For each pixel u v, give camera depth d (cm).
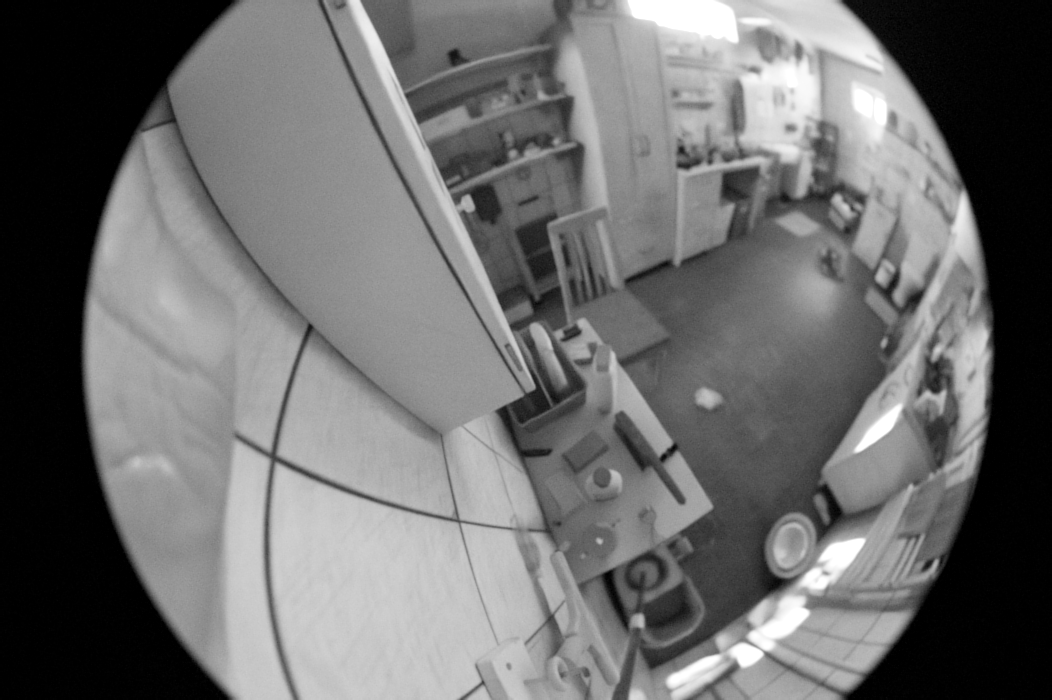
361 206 12.4
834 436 96.1
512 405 76.2
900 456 32.3
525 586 28.6
